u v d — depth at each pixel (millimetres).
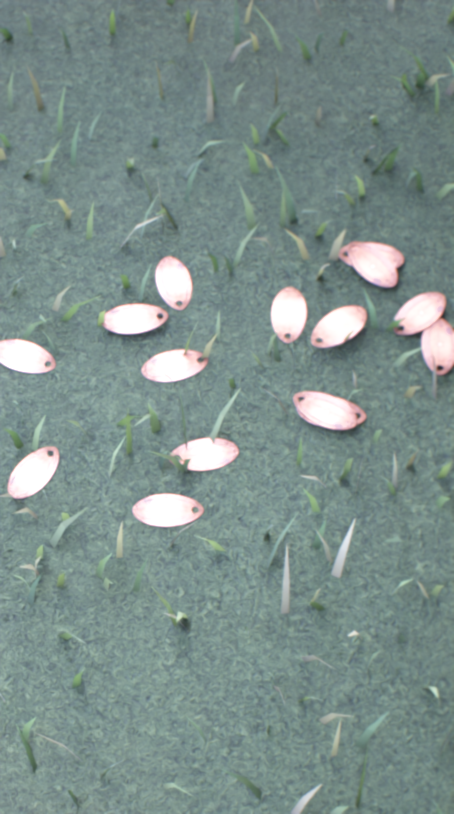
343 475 1006
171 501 1013
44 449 1034
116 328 1060
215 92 1130
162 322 1060
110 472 1020
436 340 1040
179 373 1048
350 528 972
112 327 1061
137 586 987
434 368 1016
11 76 1126
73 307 1059
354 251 1071
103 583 990
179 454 1025
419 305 1051
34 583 977
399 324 1047
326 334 1043
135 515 1011
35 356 1061
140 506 1013
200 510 1009
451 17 1149
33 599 988
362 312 1047
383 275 1062
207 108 1122
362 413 1023
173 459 1010
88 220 1085
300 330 1055
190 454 1025
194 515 1008
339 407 1025
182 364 1051
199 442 1028
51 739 936
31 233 1095
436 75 1115
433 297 1052
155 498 1014
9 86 1131
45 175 1112
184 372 1048
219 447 1025
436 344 1039
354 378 1027
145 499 1015
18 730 936
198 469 1020
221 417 1015
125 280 1069
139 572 977
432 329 1044
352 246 1073
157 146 1120
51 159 1094
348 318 1046
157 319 1061
